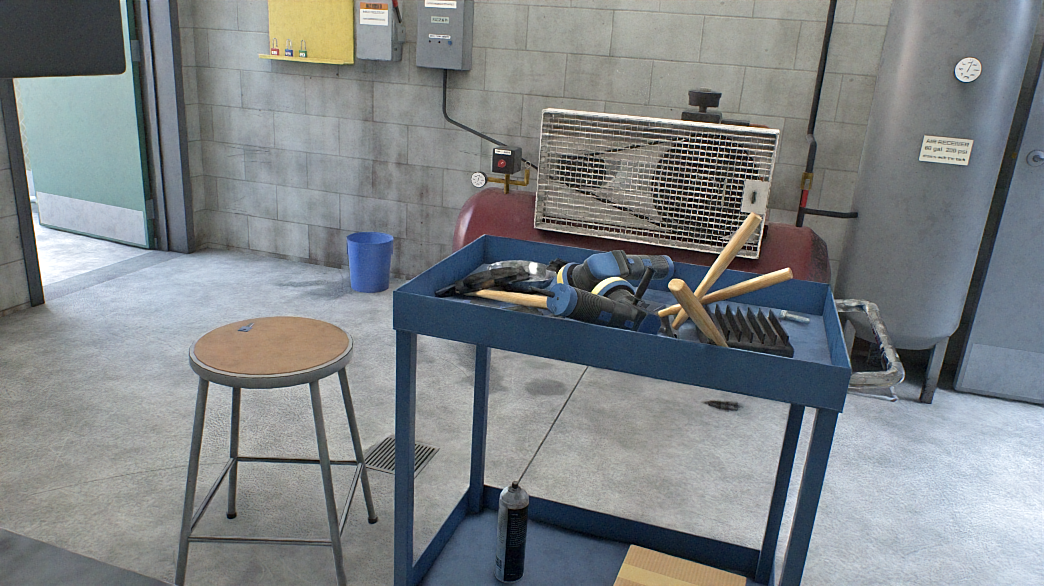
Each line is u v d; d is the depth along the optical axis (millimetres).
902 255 2811
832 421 1147
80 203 4435
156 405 2607
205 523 2013
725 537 2102
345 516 1749
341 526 1712
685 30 3311
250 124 4134
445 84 3664
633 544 1706
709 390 3013
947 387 3189
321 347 1676
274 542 1651
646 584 1580
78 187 4407
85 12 162
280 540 1652
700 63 3331
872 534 2157
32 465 2213
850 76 3162
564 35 3478
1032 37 2609
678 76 3375
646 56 3393
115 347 3037
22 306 3345
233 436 1919
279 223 4261
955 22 2547
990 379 3087
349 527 2039
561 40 3489
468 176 3825
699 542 1788
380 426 2571
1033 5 2529
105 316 3341
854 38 3117
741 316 1365
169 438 2408
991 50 2541
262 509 2088
